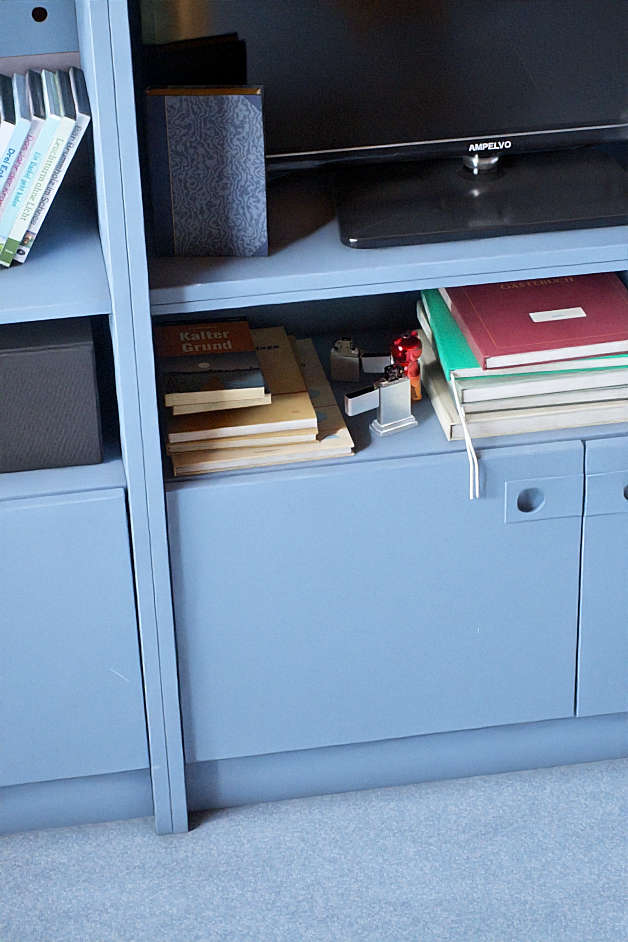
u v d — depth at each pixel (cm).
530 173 255.0
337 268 238.6
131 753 263.2
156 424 239.6
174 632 257.0
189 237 240.9
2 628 251.5
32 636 252.7
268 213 241.9
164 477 248.0
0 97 240.3
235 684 260.5
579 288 262.5
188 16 237.0
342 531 252.1
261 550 251.7
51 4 250.5
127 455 241.0
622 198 248.2
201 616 254.9
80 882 261.5
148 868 263.3
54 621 252.1
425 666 263.5
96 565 249.2
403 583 257.0
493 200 248.8
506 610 261.2
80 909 257.5
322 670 261.5
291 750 269.6
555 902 256.2
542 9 242.8
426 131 247.9
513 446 252.5
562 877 259.8
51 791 267.1
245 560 252.0
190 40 238.3
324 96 243.9
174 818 267.3
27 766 261.8
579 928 252.3
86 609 252.0
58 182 239.2
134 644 255.4
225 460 248.2
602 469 253.3
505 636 263.1
